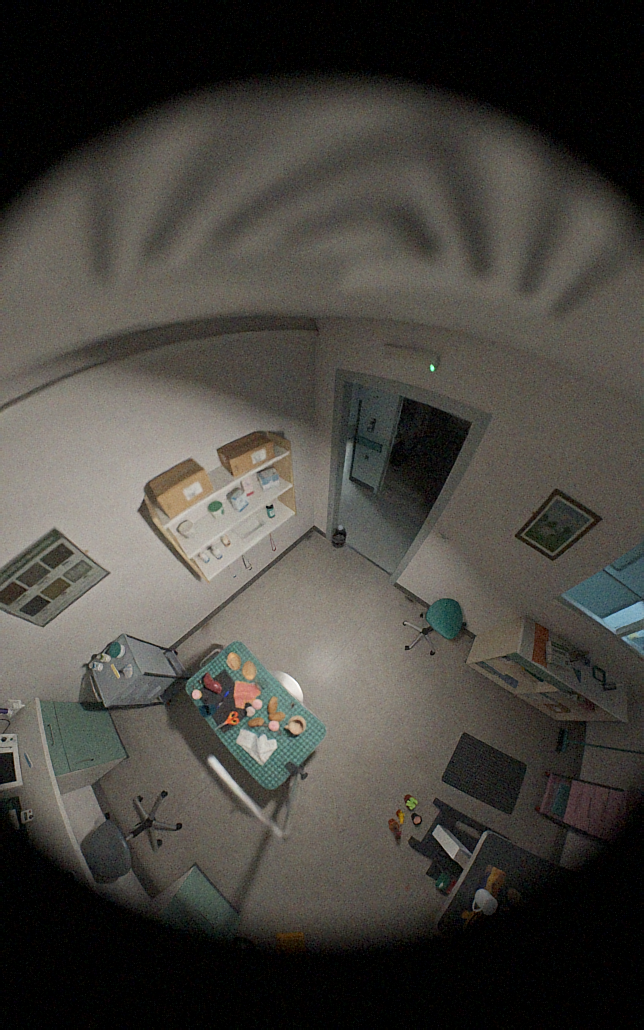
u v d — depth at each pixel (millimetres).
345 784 1004
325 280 264
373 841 630
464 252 98
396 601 2275
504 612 1415
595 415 487
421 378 1025
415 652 1852
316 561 2648
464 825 604
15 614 458
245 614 2124
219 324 796
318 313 904
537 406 676
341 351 1240
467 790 820
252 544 1640
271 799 888
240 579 2160
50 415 436
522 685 1286
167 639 1602
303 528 2722
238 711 939
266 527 1723
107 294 153
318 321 1183
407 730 1314
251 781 983
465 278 148
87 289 107
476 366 785
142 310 296
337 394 1482
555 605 1015
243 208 75
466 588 1625
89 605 861
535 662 970
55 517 588
